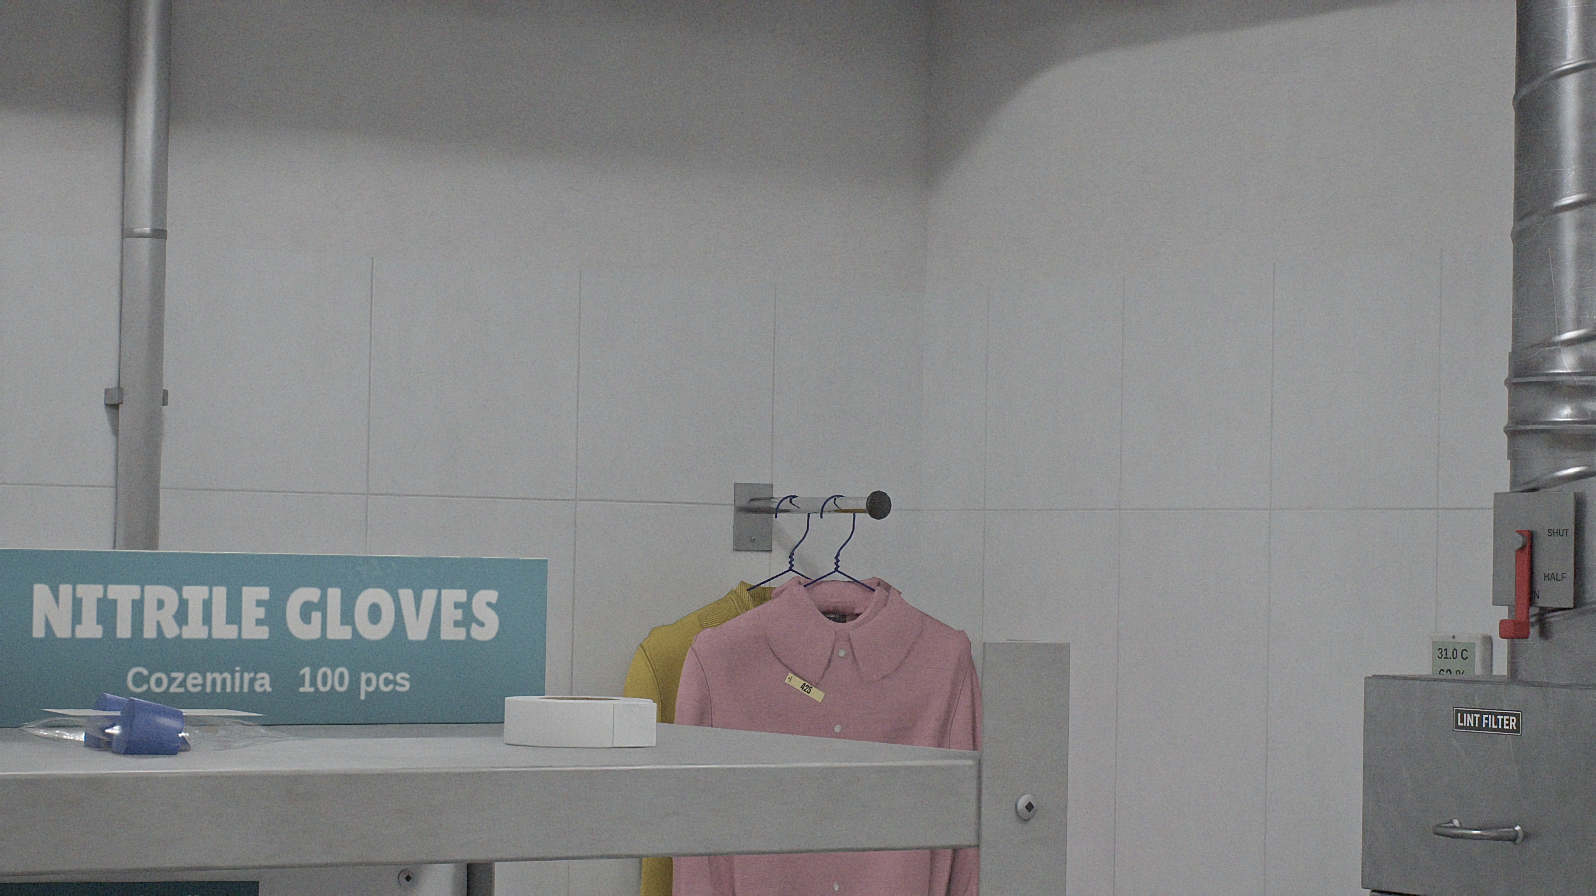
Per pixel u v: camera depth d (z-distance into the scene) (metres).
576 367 4.998
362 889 1.645
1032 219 5.100
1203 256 4.790
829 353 5.209
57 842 1.118
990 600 5.139
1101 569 4.933
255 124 4.767
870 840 1.270
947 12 5.284
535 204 4.978
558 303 4.985
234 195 4.751
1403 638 4.441
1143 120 4.902
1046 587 5.033
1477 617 4.337
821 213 5.215
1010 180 5.145
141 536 4.604
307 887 1.631
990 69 5.193
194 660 1.429
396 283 4.860
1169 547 4.816
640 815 1.223
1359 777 4.498
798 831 1.255
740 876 4.856
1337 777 4.531
